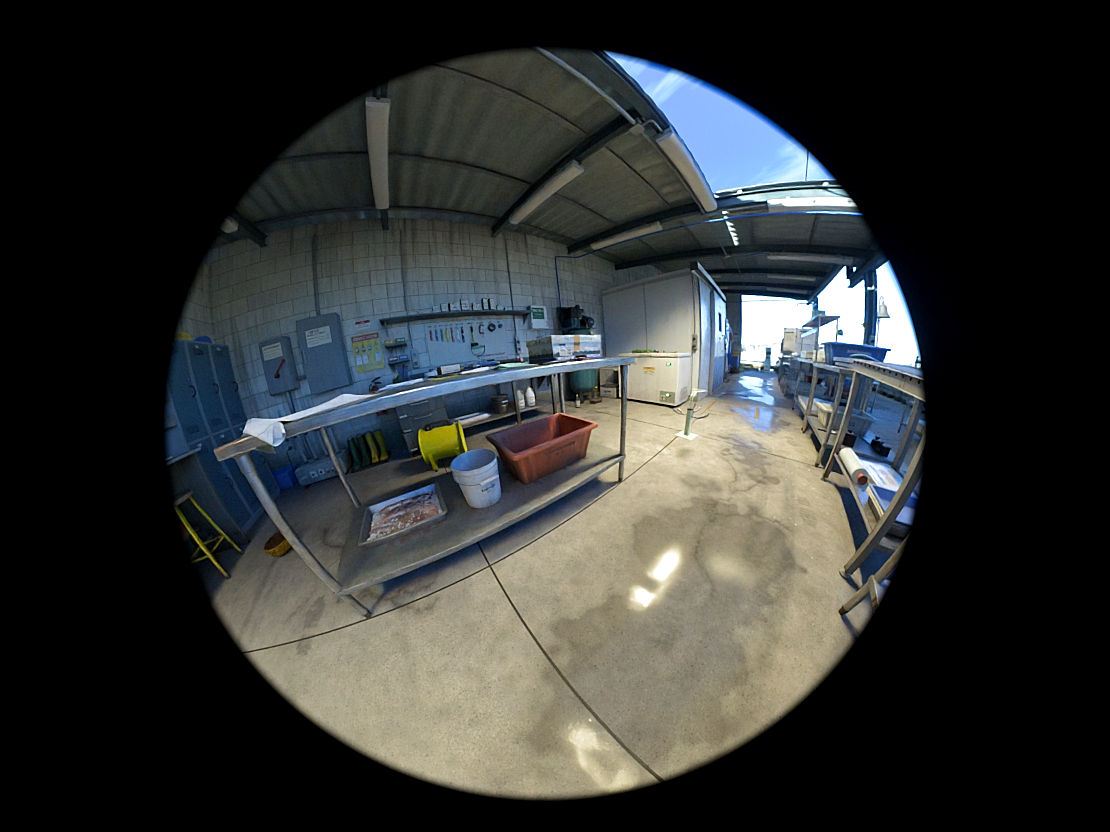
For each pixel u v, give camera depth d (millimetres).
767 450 1361
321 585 589
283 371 1313
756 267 3216
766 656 251
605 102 509
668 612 530
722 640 368
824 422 1075
